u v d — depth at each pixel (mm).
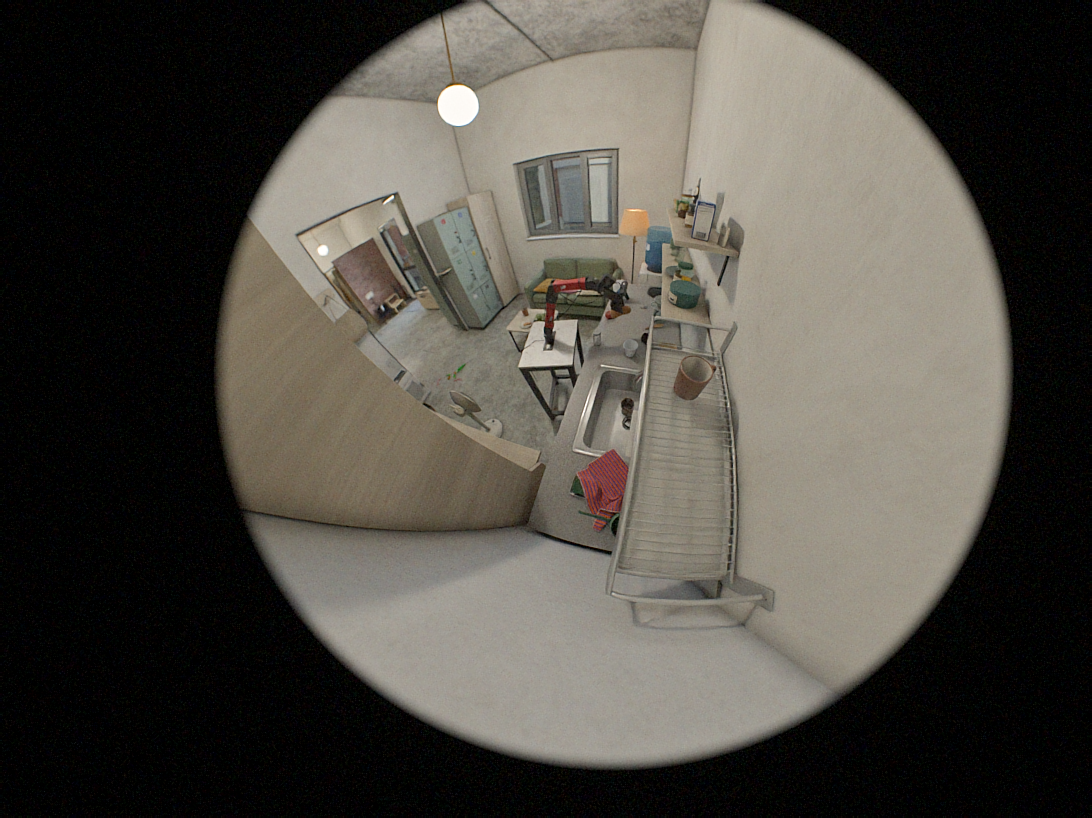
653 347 632
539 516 654
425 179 1240
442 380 2180
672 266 1023
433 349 2581
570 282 994
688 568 271
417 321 3198
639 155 1519
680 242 507
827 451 160
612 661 94
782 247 277
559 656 90
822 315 194
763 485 268
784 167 210
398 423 221
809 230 196
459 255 1952
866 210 90
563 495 715
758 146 269
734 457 379
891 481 70
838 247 148
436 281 2056
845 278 146
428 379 2188
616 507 662
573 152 1621
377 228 2229
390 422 206
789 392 260
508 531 523
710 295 759
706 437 451
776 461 255
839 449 142
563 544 587
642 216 1627
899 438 74
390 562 110
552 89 924
